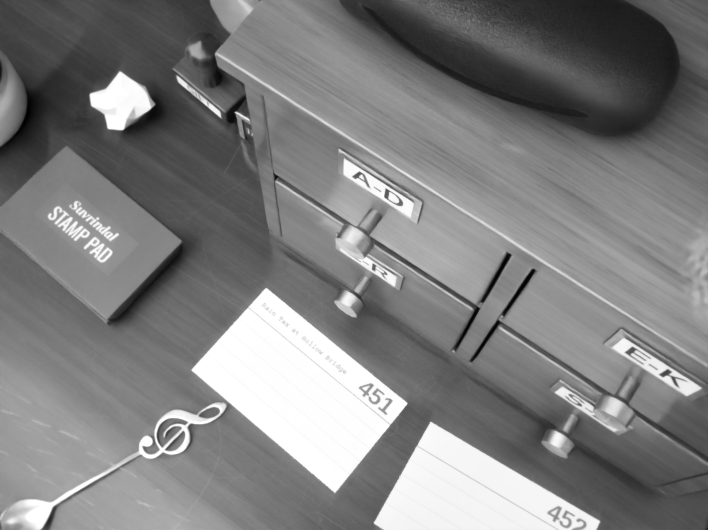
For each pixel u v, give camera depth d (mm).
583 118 371
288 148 462
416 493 573
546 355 492
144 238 604
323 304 613
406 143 388
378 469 578
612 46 362
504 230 376
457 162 386
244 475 573
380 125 390
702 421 430
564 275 371
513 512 572
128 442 577
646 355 402
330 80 396
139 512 563
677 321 366
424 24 370
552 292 412
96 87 660
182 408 586
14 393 584
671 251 376
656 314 367
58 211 608
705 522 576
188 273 616
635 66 361
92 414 582
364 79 397
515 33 362
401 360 602
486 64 370
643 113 365
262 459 577
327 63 399
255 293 613
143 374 592
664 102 372
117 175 637
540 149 389
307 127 425
